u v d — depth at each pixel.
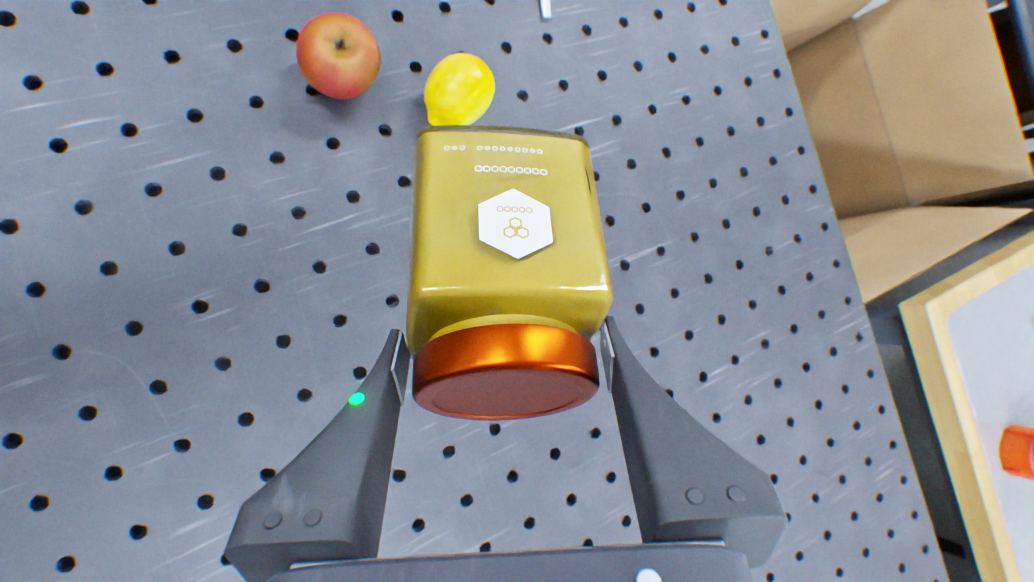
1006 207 1.178
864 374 0.724
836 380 0.706
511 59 0.572
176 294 0.456
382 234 0.517
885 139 1.148
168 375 0.451
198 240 0.464
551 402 0.204
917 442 1.653
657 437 0.158
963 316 0.728
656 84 0.633
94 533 0.428
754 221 0.673
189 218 0.462
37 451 0.419
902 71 1.081
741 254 0.663
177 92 0.464
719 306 0.648
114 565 0.432
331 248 0.500
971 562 0.815
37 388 0.421
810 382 0.691
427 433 0.522
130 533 0.438
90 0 0.446
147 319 0.448
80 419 0.429
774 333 0.675
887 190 1.182
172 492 0.448
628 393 0.173
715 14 0.669
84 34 0.443
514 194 0.192
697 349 0.634
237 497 0.464
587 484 0.577
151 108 0.457
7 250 0.419
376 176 0.518
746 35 0.684
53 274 0.428
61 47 0.437
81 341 0.432
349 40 0.457
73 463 0.426
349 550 0.142
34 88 0.440
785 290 0.684
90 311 0.435
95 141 0.442
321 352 0.493
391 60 0.528
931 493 1.670
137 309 0.446
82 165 0.438
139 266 0.448
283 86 0.493
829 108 1.230
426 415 0.522
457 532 0.527
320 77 0.454
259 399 0.473
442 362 0.173
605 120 0.607
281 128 0.491
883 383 0.735
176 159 0.461
